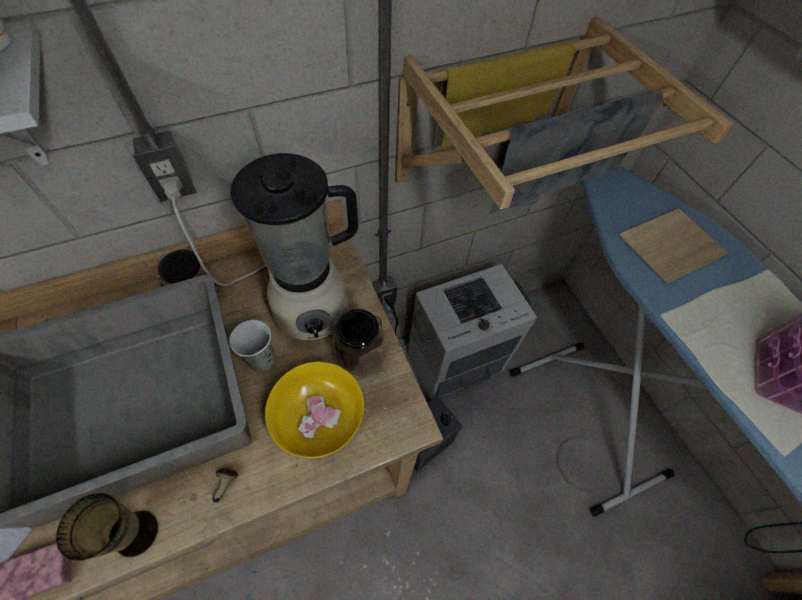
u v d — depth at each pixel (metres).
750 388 0.919
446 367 1.498
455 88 0.872
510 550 1.518
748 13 1.077
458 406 1.786
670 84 0.848
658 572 1.495
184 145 0.841
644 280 1.061
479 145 0.732
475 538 1.535
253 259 1.090
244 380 0.923
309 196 0.679
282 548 1.505
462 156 0.770
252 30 0.727
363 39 0.811
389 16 0.765
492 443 1.710
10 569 0.713
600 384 1.851
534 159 0.826
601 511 1.568
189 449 0.702
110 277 1.001
